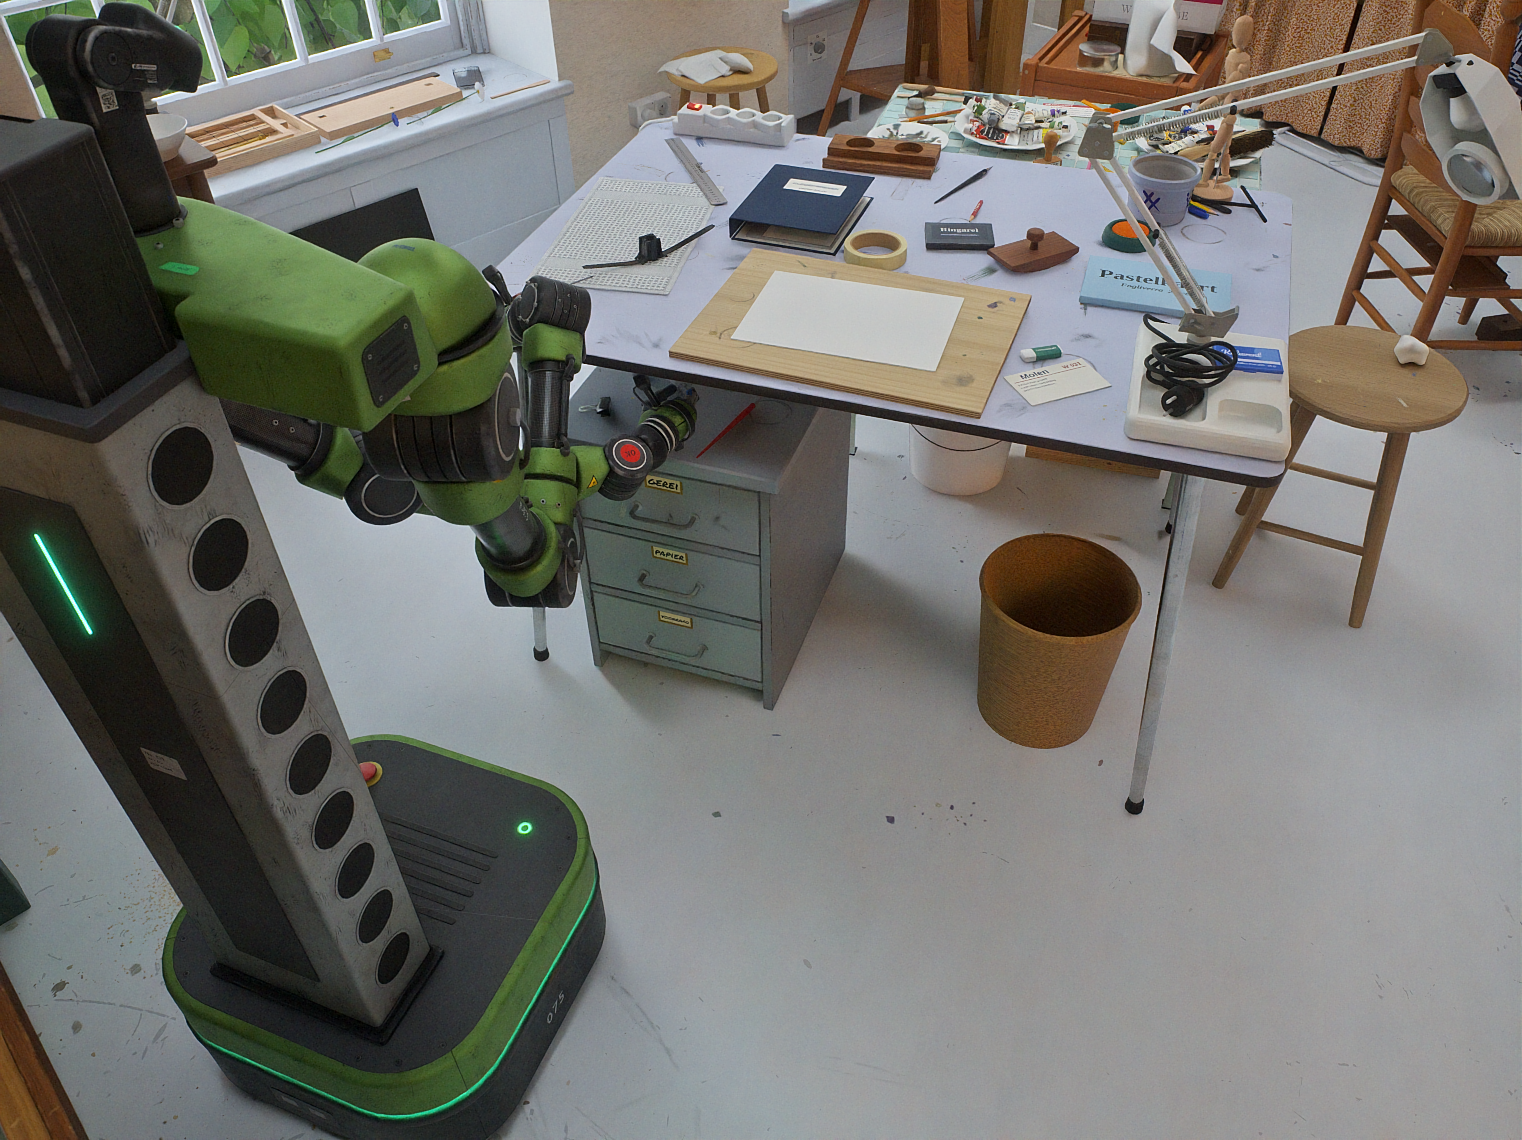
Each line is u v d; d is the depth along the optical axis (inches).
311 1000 56.98
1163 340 63.83
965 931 71.37
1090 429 60.16
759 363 64.42
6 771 81.67
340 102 125.37
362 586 95.28
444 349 37.62
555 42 126.87
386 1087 54.82
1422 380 82.00
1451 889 72.93
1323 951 69.97
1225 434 57.58
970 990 68.52
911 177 83.08
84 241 31.81
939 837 76.45
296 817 45.94
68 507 35.70
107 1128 63.33
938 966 69.69
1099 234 76.17
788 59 151.60
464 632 91.17
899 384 62.66
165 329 35.10
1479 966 69.06
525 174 131.80
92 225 31.93
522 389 73.45
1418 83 104.05
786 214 75.59
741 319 67.95
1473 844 75.34
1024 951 70.32
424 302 36.98
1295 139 158.92
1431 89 52.87
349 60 127.96
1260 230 76.27
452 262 37.90
